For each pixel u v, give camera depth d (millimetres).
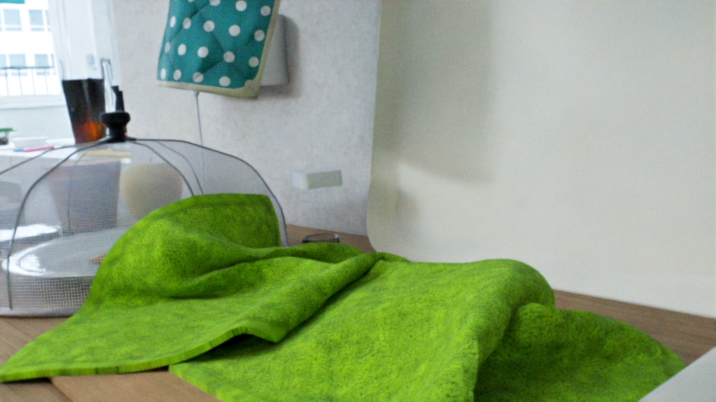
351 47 694
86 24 5566
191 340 399
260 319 376
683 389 160
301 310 395
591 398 299
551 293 370
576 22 498
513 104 535
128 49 1053
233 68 520
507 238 537
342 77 710
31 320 494
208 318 443
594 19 488
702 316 415
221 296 491
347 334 350
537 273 378
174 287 479
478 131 559
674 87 447
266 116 818
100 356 388
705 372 168
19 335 462
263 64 523
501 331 294
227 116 880
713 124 429
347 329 354
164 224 500
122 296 492
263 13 523
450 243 577
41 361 387
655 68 456
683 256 440
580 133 494
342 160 728
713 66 429
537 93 520
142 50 1021
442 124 587
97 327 439
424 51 604
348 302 402
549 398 301
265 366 352
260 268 502
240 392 327
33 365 383
